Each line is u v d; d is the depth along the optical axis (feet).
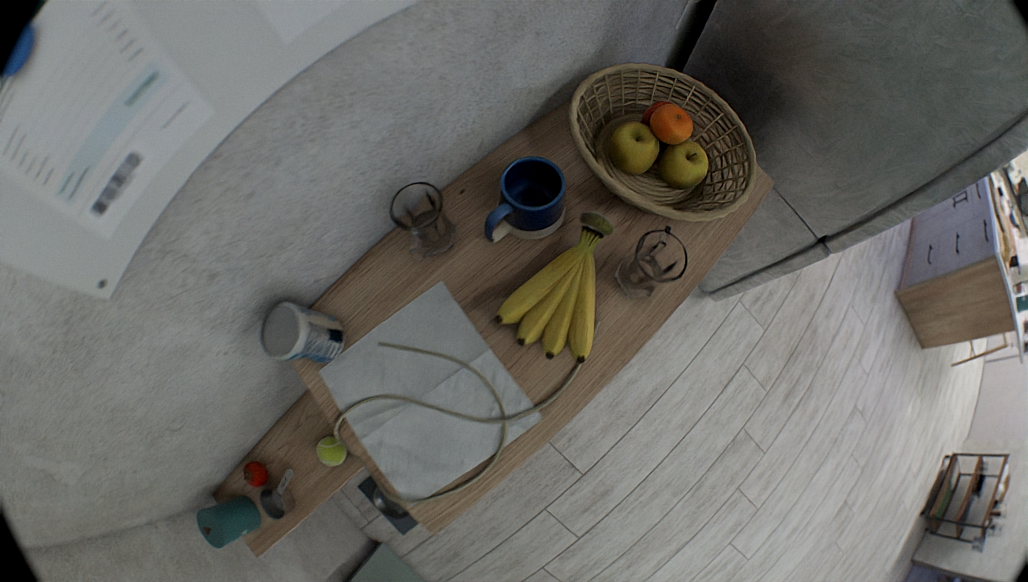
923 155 0.978
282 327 1.108
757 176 1.712
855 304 4.474
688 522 3.720
